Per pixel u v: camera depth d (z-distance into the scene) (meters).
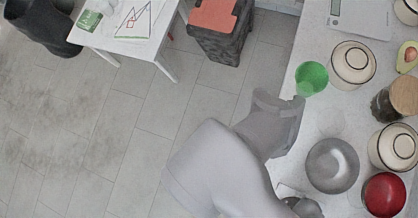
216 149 0.193
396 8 0.662
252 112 0.384
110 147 1.715
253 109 0.389
